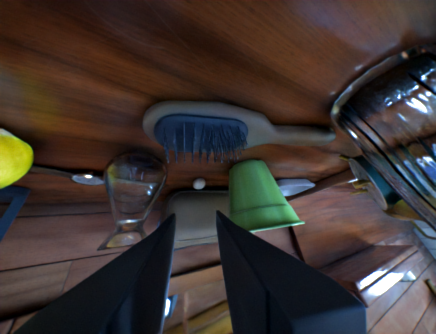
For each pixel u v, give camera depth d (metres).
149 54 0.086
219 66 0.098
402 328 0.512
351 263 0.466
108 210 0.319
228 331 0.293
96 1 0.065
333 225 0.618
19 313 0.209
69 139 0.137
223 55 0.092
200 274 0.314
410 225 1.008
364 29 0.090
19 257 0.235
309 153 0.240
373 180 0.190
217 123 0.117
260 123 0.131
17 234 0.246
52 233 0.264
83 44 0.078
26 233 0.251
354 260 0.492
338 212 0.689
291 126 0.157
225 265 0.075
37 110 0.107
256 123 0.130
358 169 0.227
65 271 0.248
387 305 0.539
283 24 0.082
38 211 0.271
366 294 0.324
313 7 0.078
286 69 0.106
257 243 0.057
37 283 0.229
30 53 0.078
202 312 0.290
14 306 0.211
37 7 0.064
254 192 0.189
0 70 0.083
